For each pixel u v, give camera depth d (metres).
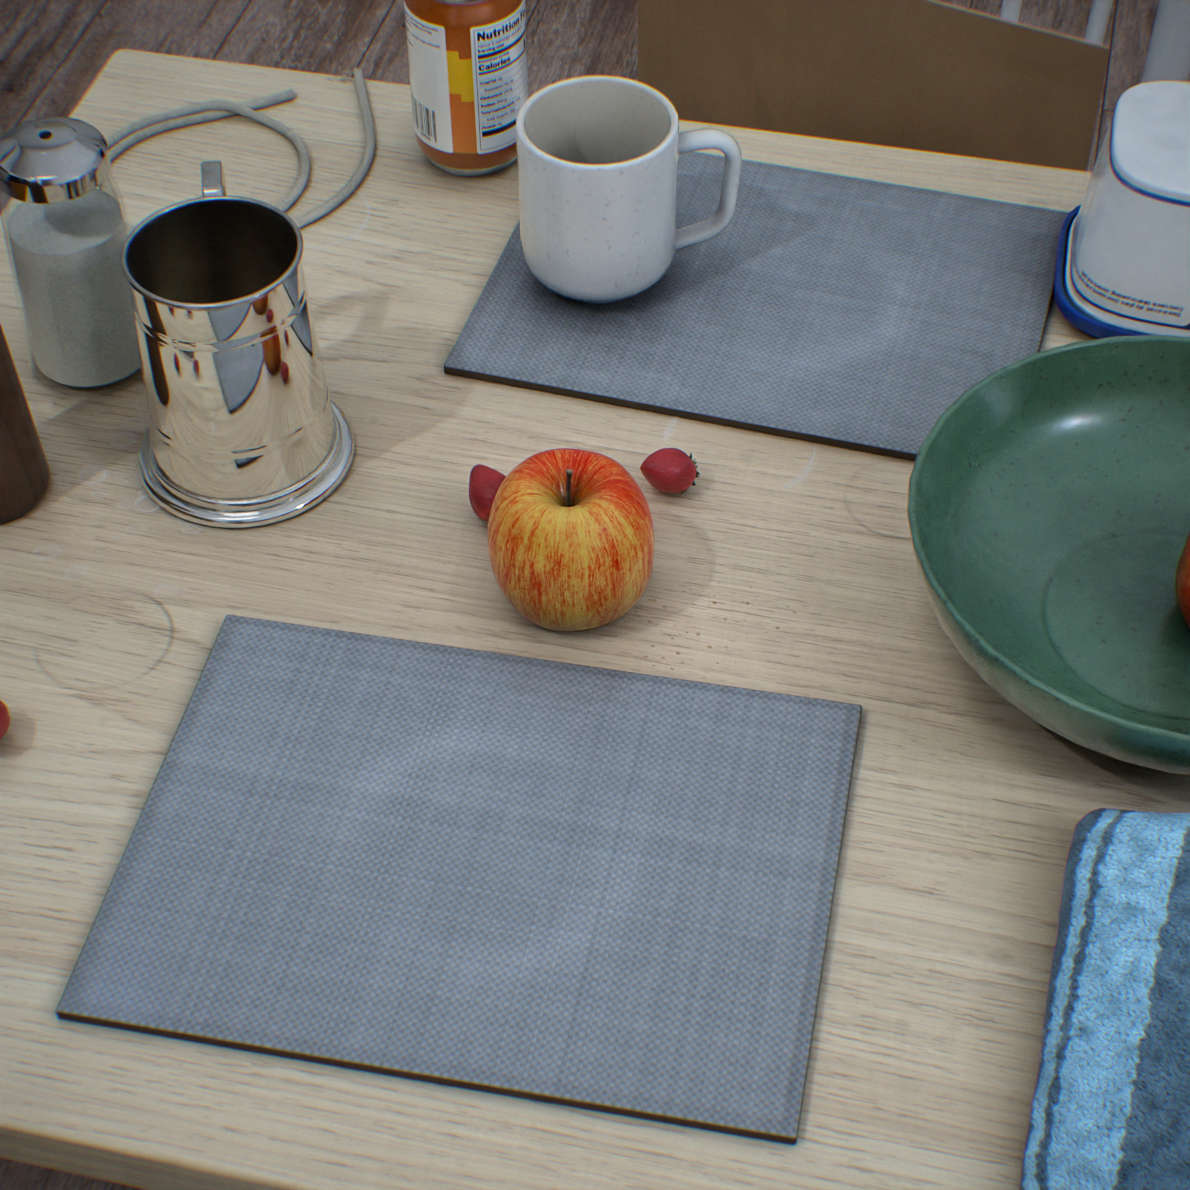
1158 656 0.961
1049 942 0.866
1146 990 0.808
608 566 0.944
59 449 1.070
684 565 1.012
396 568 1.012
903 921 0.873
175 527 1.032
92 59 2.647
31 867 0.895
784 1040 0.829
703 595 0.999
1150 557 1.004
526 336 1.118
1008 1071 0.826
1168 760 0.862
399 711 0.944
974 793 0.918
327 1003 0.842
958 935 0.869
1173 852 0.844
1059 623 0.975
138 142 1.249
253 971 0.852
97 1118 0.815
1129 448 1.026
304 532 1.029
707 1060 0.823
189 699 0.957
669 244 1.116
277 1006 0.841
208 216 1.007
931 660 0.970
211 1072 0.828
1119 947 0.820
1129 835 0.852
